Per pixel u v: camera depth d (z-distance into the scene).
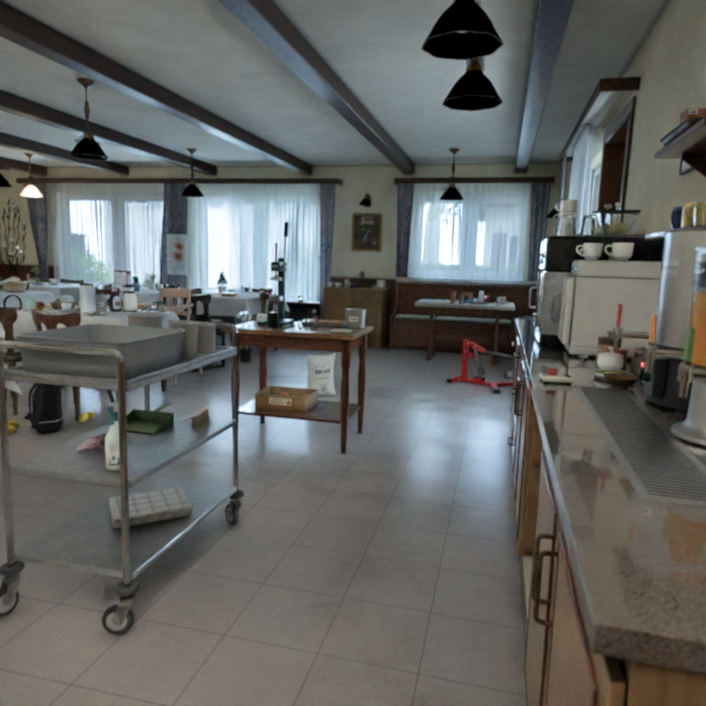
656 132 3.233
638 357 2.011
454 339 7.844
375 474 3.512
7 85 5.235
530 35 3.707
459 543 2.683
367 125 5.663
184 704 1.684
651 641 0.610
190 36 3.895
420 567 2.463
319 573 2.392
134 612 2.103
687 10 2.832
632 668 0.624
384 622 2.083
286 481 3.361
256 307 7.725
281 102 5.447
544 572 1.296
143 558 2.074
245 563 2.453
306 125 6.346
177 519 2.384
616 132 4.440
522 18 3.457
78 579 2.305
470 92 2.924
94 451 2.204
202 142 7.492
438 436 4.319
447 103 3.136
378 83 4.776
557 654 1.012
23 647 1.909
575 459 1.142
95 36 3.965
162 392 5.440
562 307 2.538
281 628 2.033
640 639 0.612
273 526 2.795
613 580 0.707
